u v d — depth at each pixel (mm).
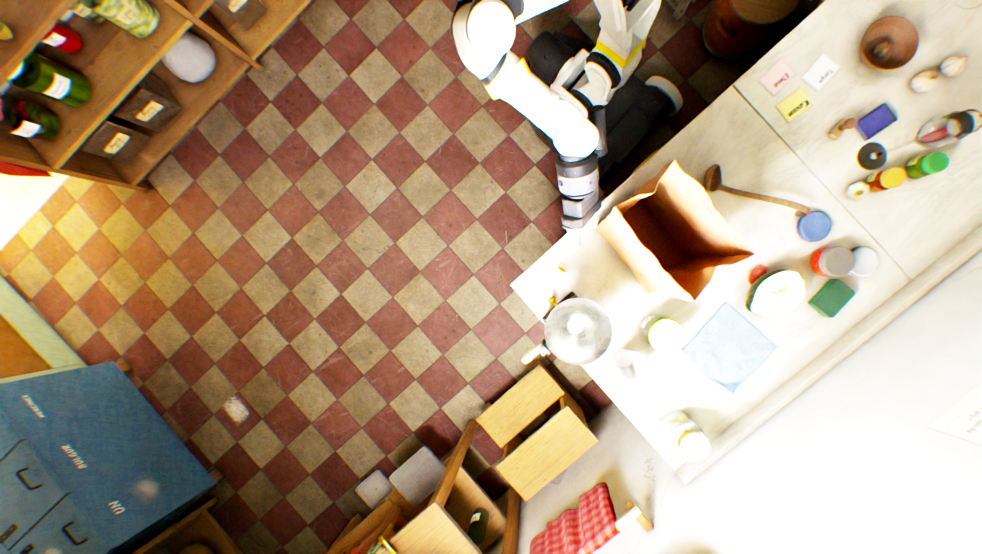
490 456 2132
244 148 2179
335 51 2115
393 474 1745
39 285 2316
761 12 1610
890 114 1113
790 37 1138
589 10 1998
